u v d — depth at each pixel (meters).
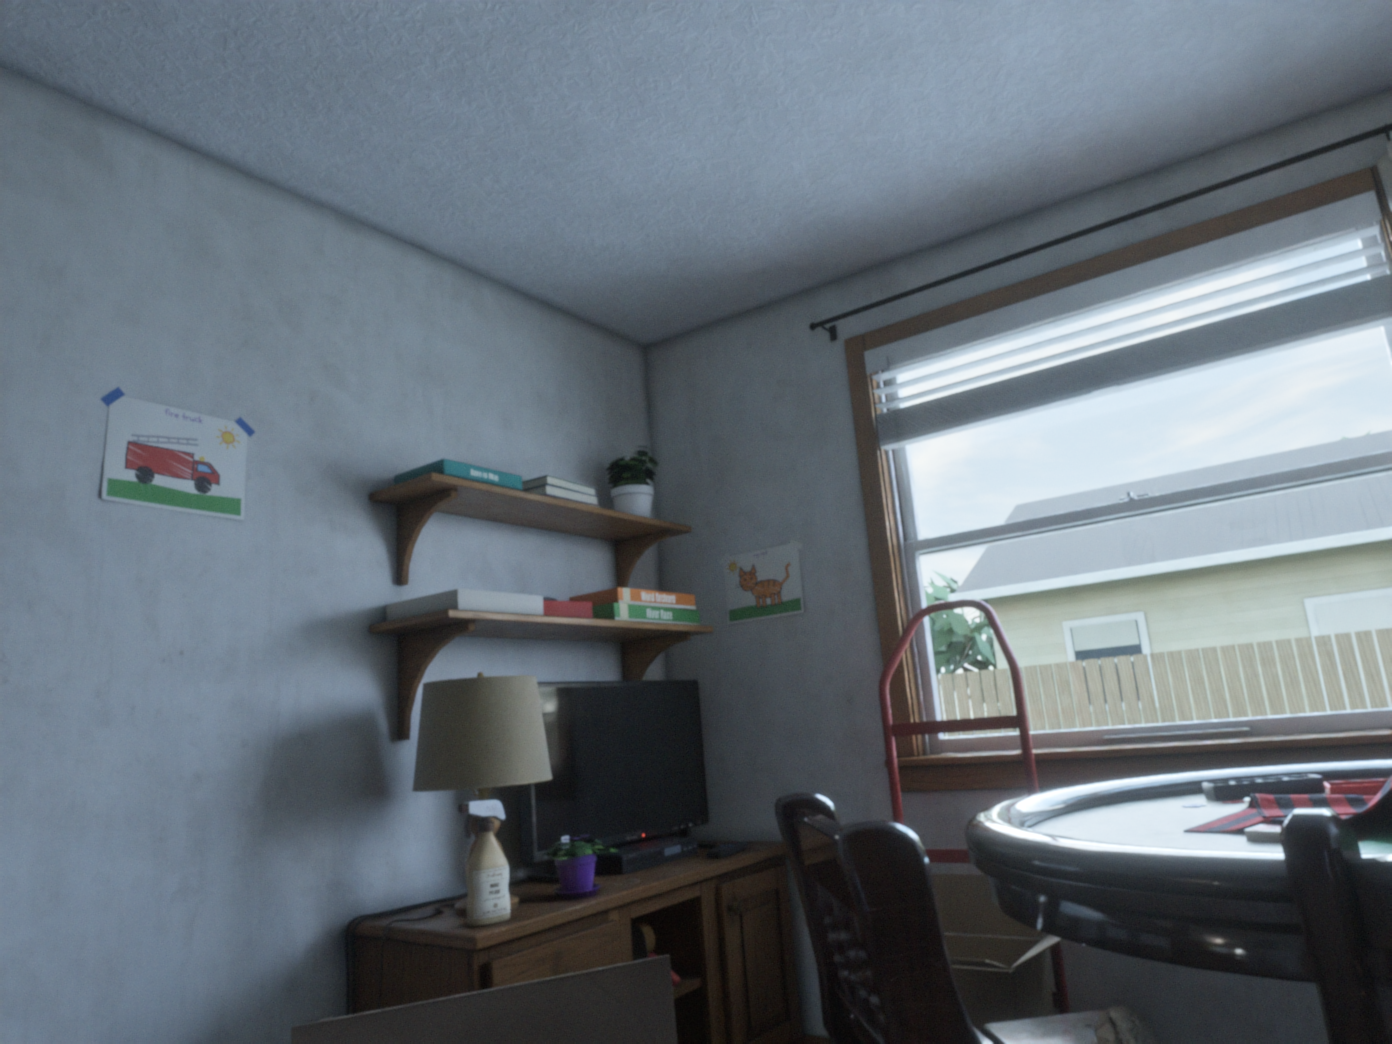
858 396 2.719
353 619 2.114
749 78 1.896
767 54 1.828
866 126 2.079
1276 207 2.131
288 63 1.766
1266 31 1.832
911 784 2.467
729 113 2.005
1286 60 1.923
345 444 2.187
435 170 2.146
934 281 2.556
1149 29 1.812
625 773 2.510
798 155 2.176
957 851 2.152
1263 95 2.039
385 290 2.373
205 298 1.968
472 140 2.043
